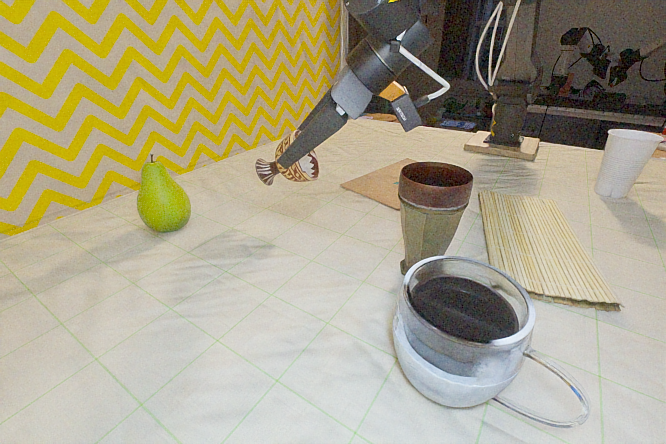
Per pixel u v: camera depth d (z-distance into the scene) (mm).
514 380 254
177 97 601
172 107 598
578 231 446
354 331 299
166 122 597
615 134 535
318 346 285
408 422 228
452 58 3617
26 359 275
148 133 575
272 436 221
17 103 421
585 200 529
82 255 409
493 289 238
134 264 392
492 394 203
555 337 290
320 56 913
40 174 462
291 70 832
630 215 483
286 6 760
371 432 222
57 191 484
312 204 527
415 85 4128
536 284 342
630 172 506
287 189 580
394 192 561
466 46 3476
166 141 606
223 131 708
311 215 495
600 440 214
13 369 266
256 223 476
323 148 790
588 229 450
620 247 411
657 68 2547
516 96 704
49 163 467
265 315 318
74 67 461
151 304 332
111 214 505
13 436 220
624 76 2286
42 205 473
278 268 383
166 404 241
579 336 290
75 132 484
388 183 595
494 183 593
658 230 445
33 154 449
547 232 428
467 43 3468
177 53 579
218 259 399
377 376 259
